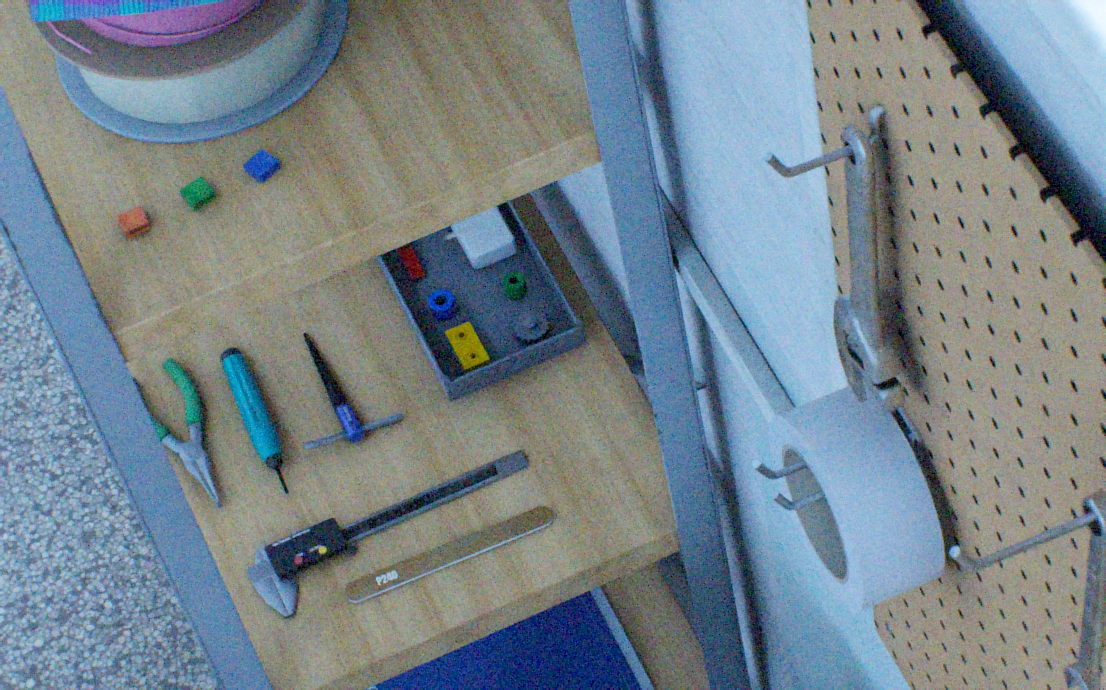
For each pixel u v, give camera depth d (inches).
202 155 75.95
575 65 75.93
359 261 74.61
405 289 96.45
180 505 78.85
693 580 92.04
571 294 95.51
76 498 136.46
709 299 78.75
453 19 77.47
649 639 104.95
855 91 54.59
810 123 59.80
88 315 71.84
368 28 77.71
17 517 136.30
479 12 77.48
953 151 50.23
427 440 92.96
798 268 69.33
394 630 89.05
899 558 61.07
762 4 62.11
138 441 76.16
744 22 64.27
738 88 67.44
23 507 136.59
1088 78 37.74
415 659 89.29
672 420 85.11
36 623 132.74
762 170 68.62
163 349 96.58
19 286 144.38
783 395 76.60
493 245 96.04
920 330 57.39
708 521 89.87
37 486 137.17
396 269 96.99
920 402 59.79
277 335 96.24
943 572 64.18
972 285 52.58
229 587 90.80
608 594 106.28
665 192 80.95
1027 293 49.59
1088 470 50.51
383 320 95.98
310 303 96.82
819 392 72.86
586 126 74.68
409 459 92.63
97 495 136.39
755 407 81.60
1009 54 48.07
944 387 57.46
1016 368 52.12
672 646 104.64
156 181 75.66
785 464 63.63
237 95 76.02
